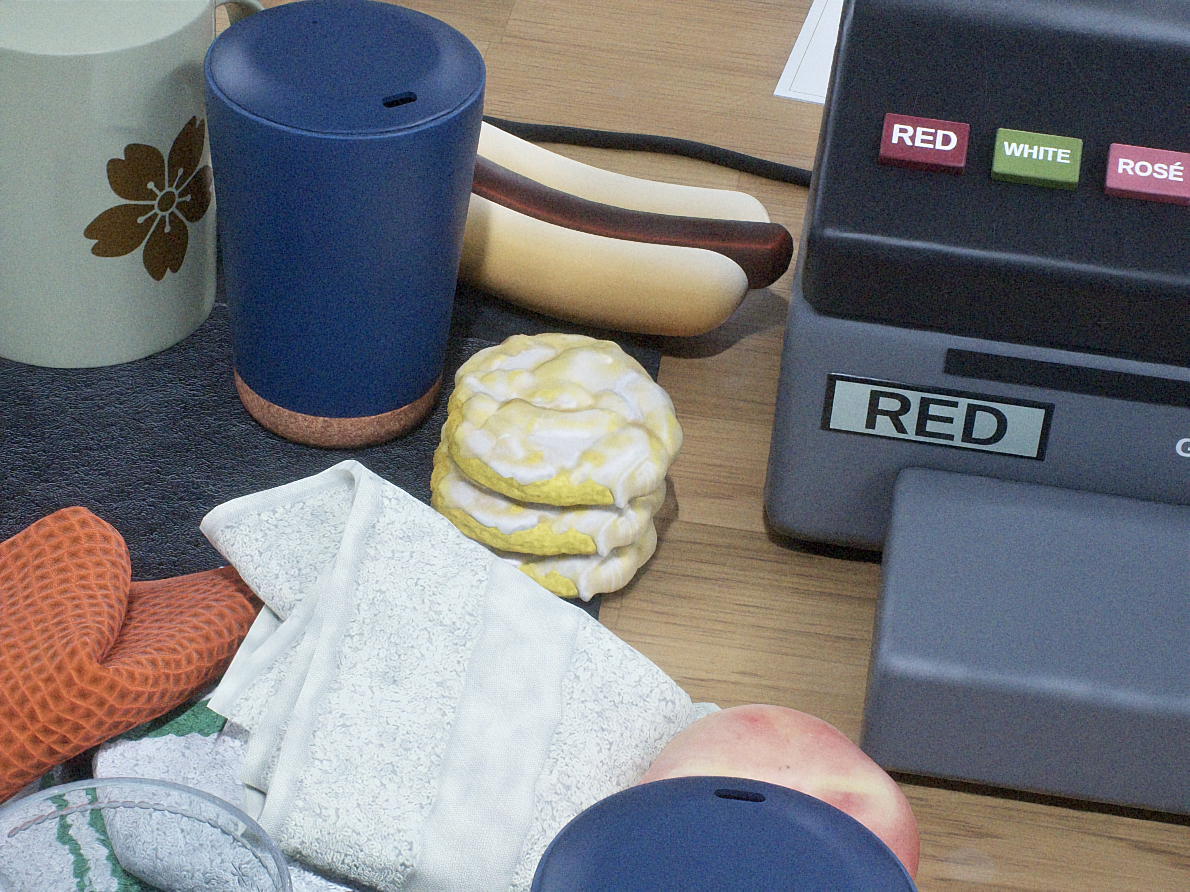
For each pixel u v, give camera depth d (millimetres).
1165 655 885
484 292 1097
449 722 818
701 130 1207
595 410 942
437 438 1024
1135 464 943
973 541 922
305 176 937
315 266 960
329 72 948
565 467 929
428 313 989
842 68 942
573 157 1184
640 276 1045
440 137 942
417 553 845
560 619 838
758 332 1095
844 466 960
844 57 944
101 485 991
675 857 684
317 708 817
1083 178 922
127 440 1011
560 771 817
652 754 834
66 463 999
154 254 1027
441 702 821
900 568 910
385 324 979
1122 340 918
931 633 886
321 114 932
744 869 683
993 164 919
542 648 832
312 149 931
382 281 967
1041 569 913
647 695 834
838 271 919
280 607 859
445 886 798
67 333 1032
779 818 697
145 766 847
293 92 938
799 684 941
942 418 943
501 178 1080
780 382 956
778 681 941
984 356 928
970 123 932
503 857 804
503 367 958
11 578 875
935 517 931
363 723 816
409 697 822
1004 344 928
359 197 942
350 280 963
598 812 699
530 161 1093
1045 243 912
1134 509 941
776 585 979
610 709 829
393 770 806
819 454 959
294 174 938
